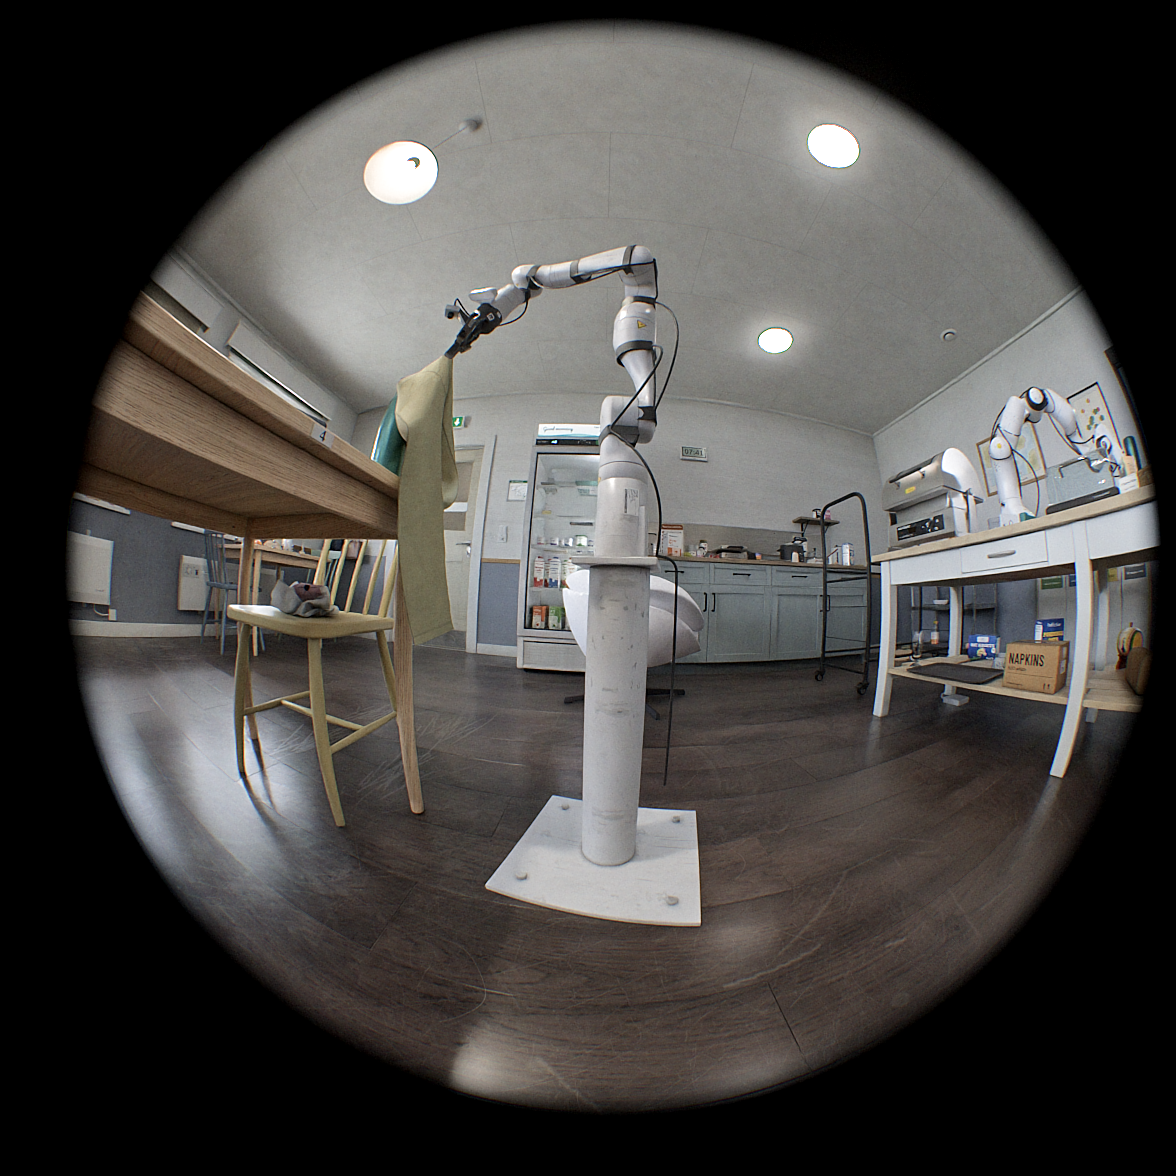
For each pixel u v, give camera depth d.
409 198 0.566
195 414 0.127
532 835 0.571
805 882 0.378
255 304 1.061
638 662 0.545
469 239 1.330
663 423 3.234
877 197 0.641
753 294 1.768
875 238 0.937
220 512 0.505
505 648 2.957
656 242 1.446
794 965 0.194
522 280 0.662
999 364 1.194
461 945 0.246
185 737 0.335
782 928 0.280
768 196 0.946
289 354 1.802
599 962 0.255
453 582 3.107
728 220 1.192
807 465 3.236
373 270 1.348
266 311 1.203
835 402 2.868
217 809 0.229
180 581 1.023
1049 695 0.342
